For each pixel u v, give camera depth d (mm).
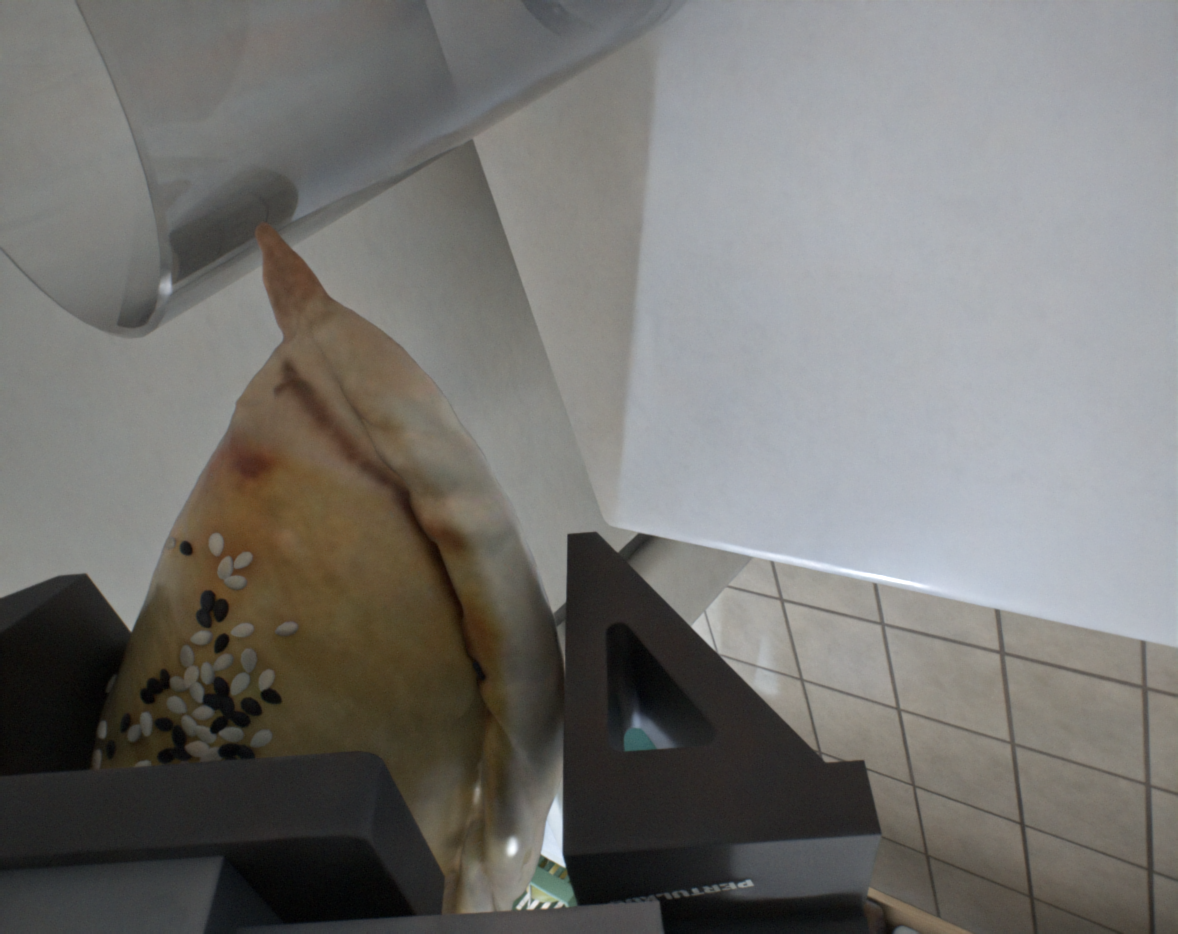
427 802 130
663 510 335
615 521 357
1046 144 192
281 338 313
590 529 436
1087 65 180
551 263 303
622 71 247
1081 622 249
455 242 361
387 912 84
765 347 266
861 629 1677
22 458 260
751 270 255
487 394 381
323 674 119
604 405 324
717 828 96
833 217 231
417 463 119
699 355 284
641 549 479
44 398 263
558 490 417
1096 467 223
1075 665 1424
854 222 228
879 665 1697
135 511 284
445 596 127
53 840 75
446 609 127
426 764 128
